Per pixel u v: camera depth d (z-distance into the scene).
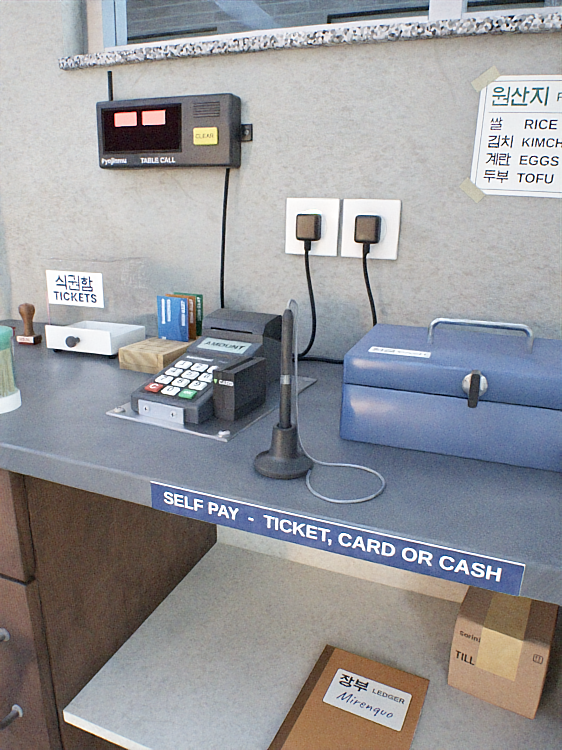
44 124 1.036
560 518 0.452
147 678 0.779
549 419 0.522
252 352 0.720
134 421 0.638
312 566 1.042
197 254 0.987
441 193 0.813
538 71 0.727
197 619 0.898
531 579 0.397
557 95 0.724
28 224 1.112
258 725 0.711
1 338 0.634
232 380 0.621
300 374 0.836
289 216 0.897
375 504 0.470
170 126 0.899
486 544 0.415
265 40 0.829
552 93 0.725
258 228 0.932
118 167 0.958
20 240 1.130
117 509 0.786
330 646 0.834
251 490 0.489
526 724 0.715
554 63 0.717
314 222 0.859
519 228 0.786
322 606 0.935
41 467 0.556
